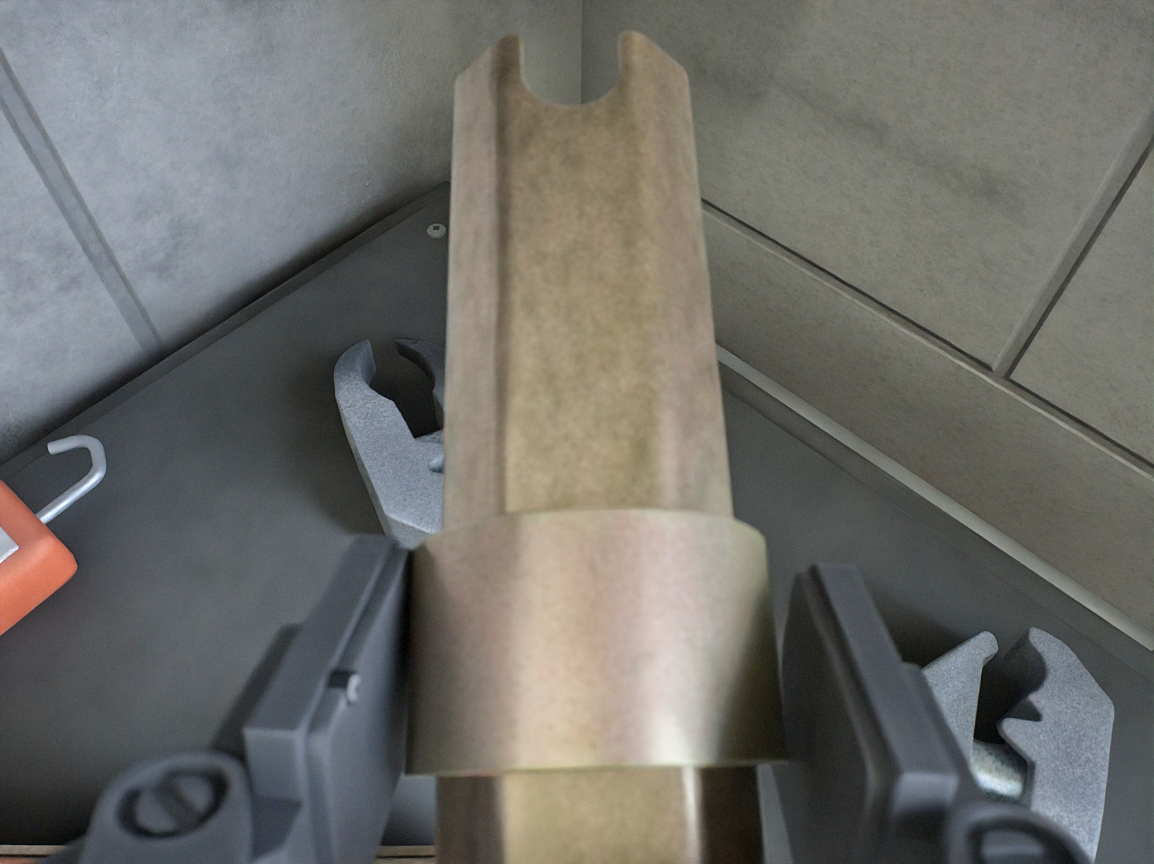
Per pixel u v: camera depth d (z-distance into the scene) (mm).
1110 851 252
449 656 99
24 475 324
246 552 307
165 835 71
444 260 392
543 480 106
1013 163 349
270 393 348
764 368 541
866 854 82
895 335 450
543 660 93
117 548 307
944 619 294
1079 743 240
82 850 74
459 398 117
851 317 464
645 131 126
